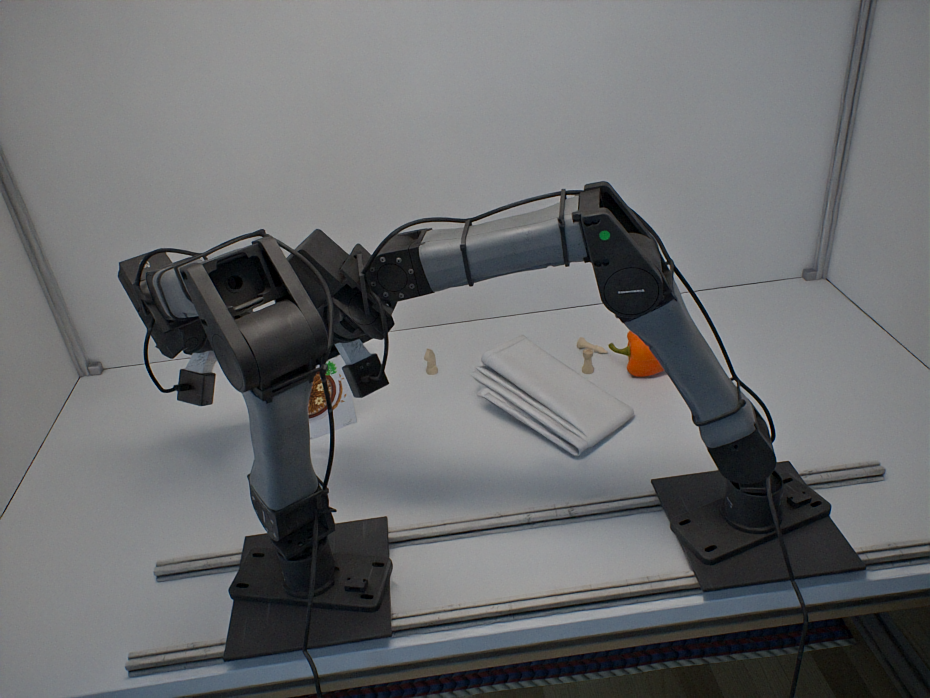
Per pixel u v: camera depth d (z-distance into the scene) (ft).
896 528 3.186
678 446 3.729
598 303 4.949
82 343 4.744
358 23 3.967
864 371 4.092
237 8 3.880
